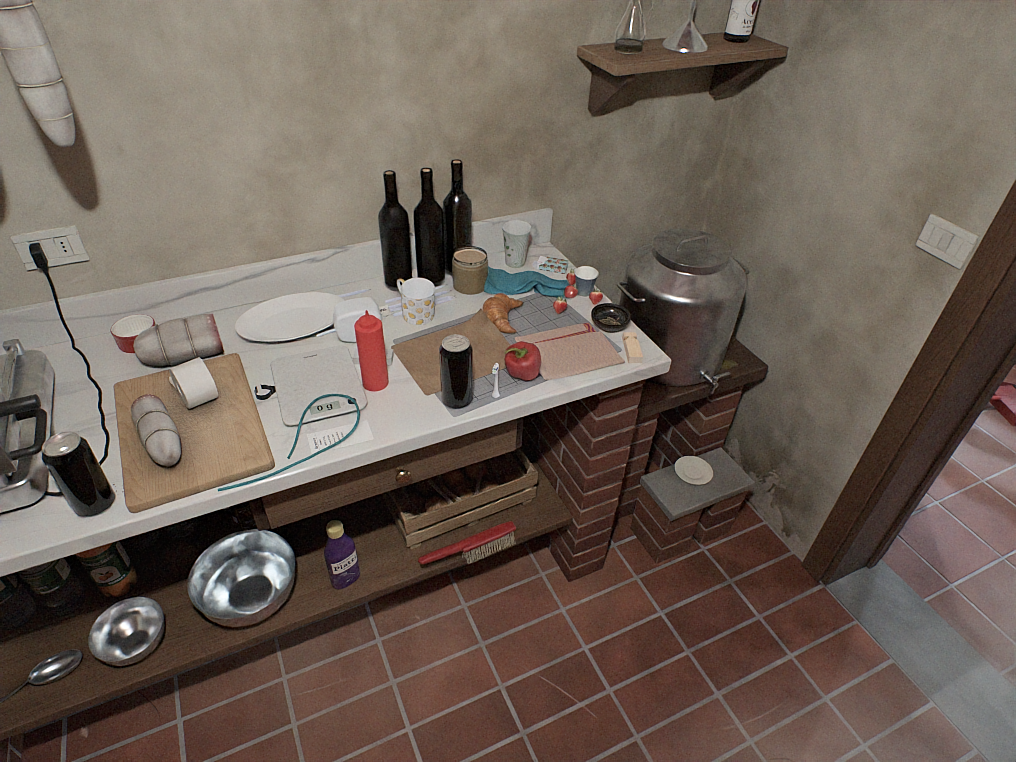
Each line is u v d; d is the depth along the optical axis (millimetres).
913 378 1626
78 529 1115
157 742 1694
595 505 1877
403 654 1894
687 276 1762
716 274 1772
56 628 1605
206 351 1435
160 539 1809
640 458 2108
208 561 1667
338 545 1608
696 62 1587
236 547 1717
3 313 1406
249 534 1710
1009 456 2583
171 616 1639
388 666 1867
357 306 1487
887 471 1784
